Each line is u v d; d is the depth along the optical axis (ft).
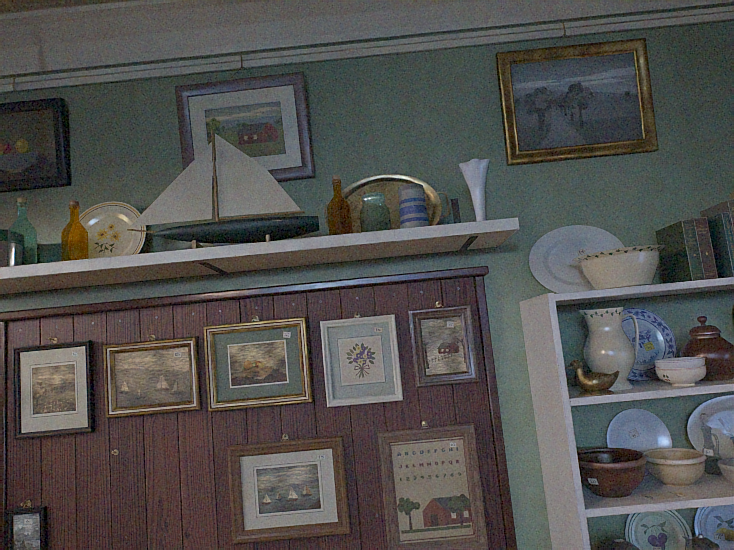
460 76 5.989
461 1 5.925
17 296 5.763
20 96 6.082
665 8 5.993
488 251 5.708
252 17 5.917
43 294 5.759
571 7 5.984
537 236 5.717
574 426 5.438
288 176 5.779
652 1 5.983
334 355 5.497
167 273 5.351
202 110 5.853
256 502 5.315
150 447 5.447
